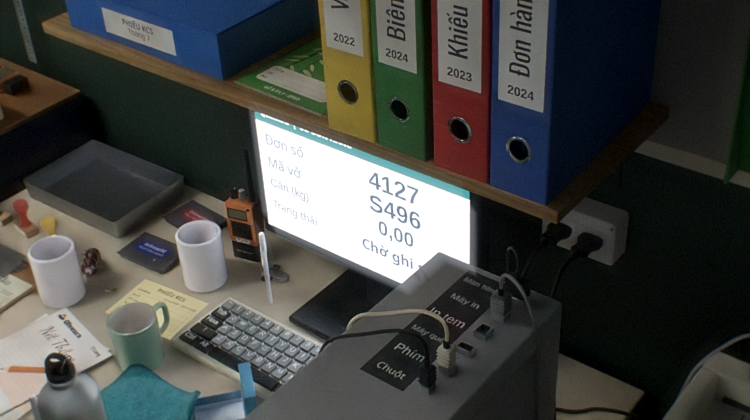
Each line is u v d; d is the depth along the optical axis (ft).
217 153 6.753
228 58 4.816
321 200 5.446
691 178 4.521
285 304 5.880
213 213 6.595
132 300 5.980
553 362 4.103
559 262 5.265
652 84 4.421
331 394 3.631
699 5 4.111
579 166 4.008
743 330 4.732
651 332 5.093
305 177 5.440
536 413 4.088
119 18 5.133
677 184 4.582
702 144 4.404
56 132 7.230
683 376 5.097
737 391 4.197
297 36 5.156
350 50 4.126
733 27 4.064
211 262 5.892
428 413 3.531
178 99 6.743
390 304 4.020
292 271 6.130
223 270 6.000
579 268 5.196
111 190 6.966
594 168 4.052
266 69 4.888
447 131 3.995
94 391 4.375
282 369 5.339
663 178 4.614
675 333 4.998
